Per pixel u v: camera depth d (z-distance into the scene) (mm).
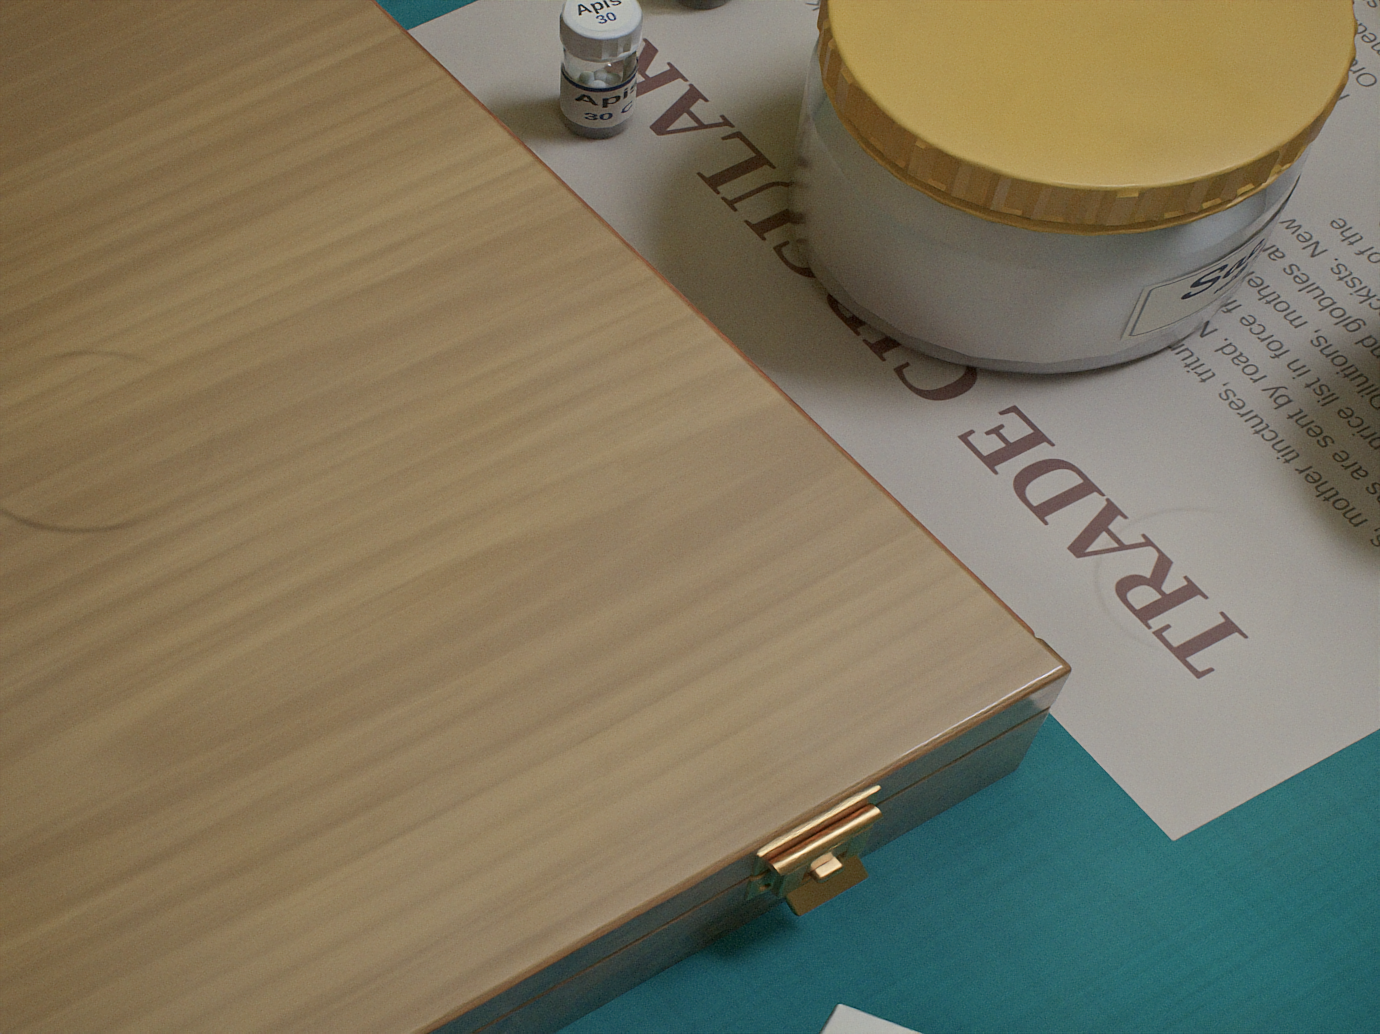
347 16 620
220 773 544
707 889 551
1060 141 582
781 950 604
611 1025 595
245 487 570
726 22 705
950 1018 599
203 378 580
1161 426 661
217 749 546
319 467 573
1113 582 644
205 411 577
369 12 621
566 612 561
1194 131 584
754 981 601
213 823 540
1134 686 633
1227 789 623
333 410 578
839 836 556
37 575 560
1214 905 612
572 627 560
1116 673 634
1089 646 637
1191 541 649
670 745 550
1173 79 590
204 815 540
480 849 540
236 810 541
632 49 654
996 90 587
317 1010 525
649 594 564
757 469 577
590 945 536
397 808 543
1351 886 615
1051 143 582
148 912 532
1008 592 641
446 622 559
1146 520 651
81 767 544
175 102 609
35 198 597
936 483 652
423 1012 526
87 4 619
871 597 565
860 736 553
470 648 557
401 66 615
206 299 588
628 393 583
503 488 572
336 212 599
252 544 565
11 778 542
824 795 547
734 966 602
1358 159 695
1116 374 667
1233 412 664
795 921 607
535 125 690
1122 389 665
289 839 539
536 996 553
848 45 590
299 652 555
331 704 551
